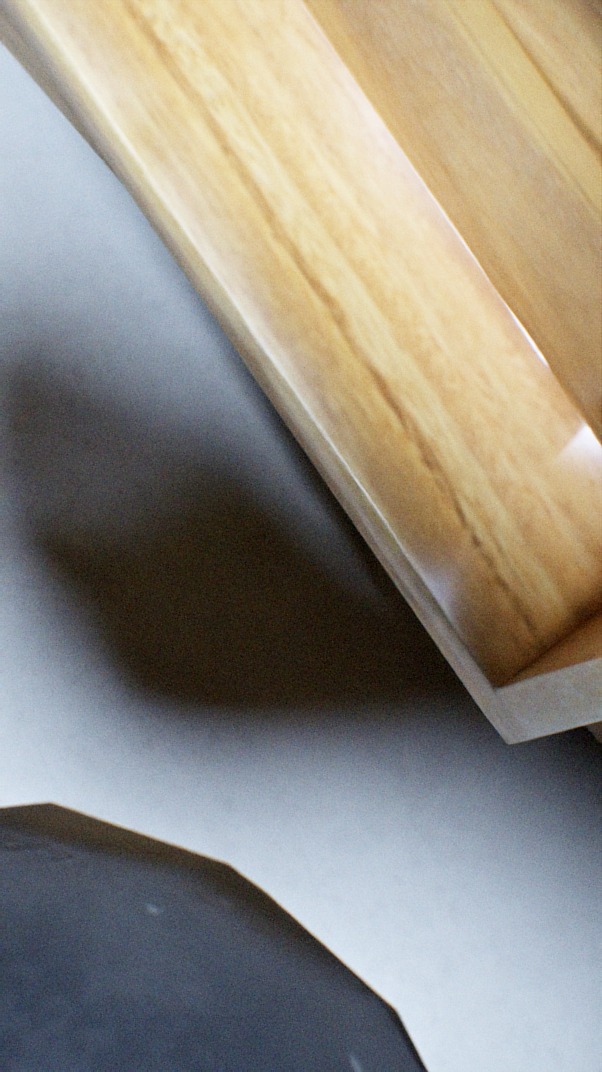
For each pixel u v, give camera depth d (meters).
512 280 0.359
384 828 0.450
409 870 0.447
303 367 0.349
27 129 0.500
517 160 0.340
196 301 0.491
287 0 0.361
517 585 0.354
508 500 0.357
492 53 0.330
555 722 0.339
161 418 0.477
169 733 0.448
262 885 0.440
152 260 0.493
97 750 0.444
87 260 0.490
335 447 0.348
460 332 0.360
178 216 0.346
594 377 0.356
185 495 0.471
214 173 0.350
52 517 0.462
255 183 0.352
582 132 0.324
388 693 0.462
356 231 0.357
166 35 0.352
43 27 0.345
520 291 0.359
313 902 0.440
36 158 0.498
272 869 0.441
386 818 0.451
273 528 0.472
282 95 0.357
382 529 0.349
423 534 0.350
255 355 0.350
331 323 0.352
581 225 0.337
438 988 0.439
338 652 0.464
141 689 0.451
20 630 0.451
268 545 0.470
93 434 0.472
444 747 0.460
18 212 0.491
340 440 0.348
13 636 0.450
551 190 0.338
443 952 0.442
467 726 0.463
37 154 0.498
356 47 0.357
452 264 0.362
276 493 0.476
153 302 0.489
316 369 0.349
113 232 0.494
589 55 0.313
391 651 0.466
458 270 0.362
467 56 0.336
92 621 0.455
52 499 0.464
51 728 0.444
